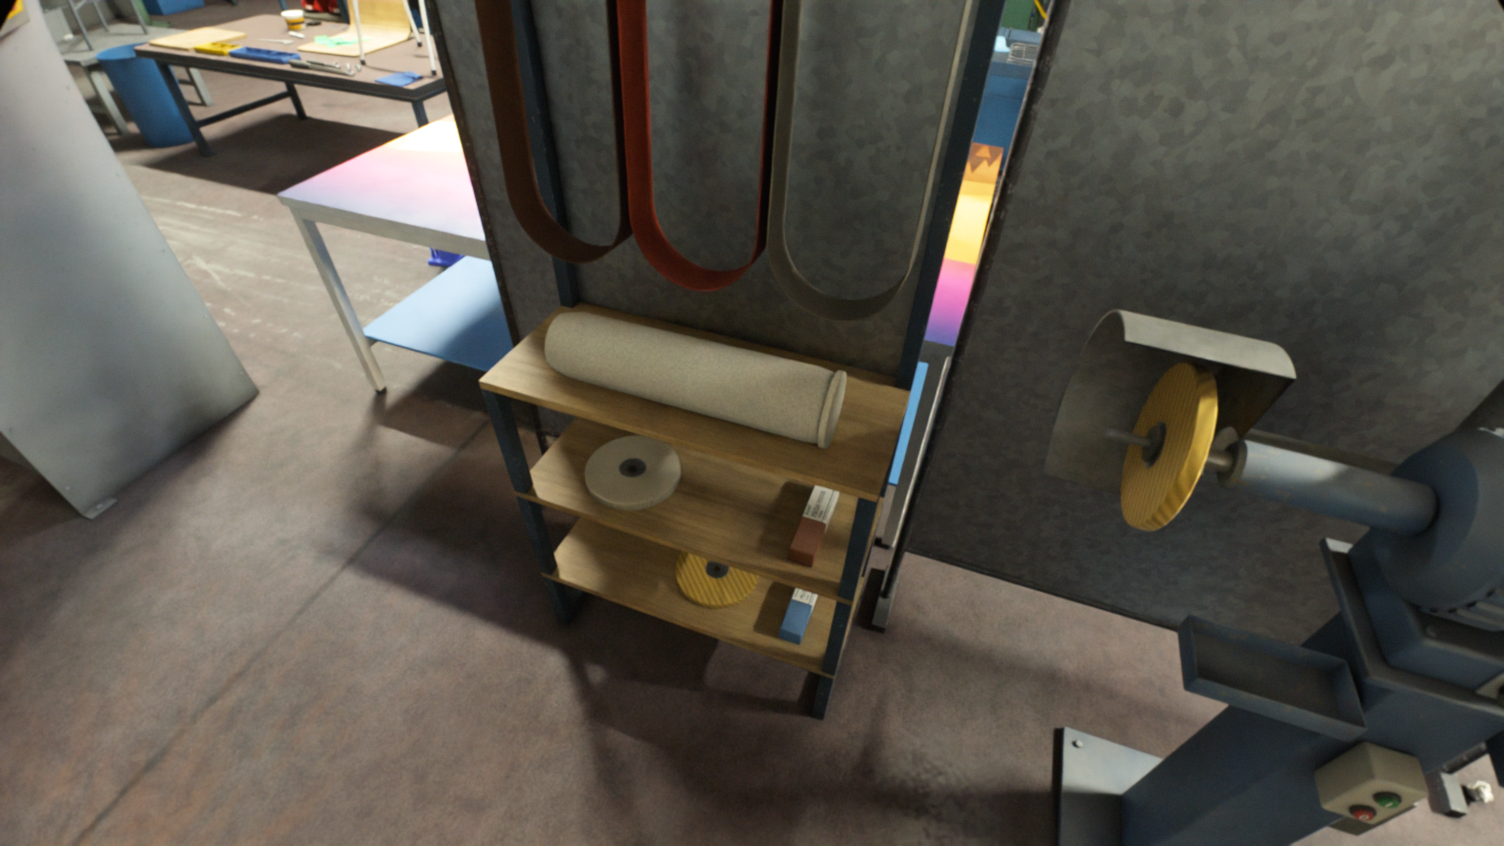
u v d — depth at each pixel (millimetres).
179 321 1979
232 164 3713
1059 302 1077
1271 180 865
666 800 1391
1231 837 1107
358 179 1891
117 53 3694
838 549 1261
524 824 1345
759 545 1261
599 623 1690
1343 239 879
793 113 885
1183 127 862
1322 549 872
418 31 5118
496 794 1384
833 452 1047
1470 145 766
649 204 1026
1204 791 1101
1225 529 1247
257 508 1914
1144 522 727
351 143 3991
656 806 1381
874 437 1075
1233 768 1039
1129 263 998
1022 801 1413
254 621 1650
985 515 1441
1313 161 836
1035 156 948
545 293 1506
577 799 1384
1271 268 933
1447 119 759
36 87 1511
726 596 1482
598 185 1146
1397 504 676
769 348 1242
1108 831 1359
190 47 3312
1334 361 984
